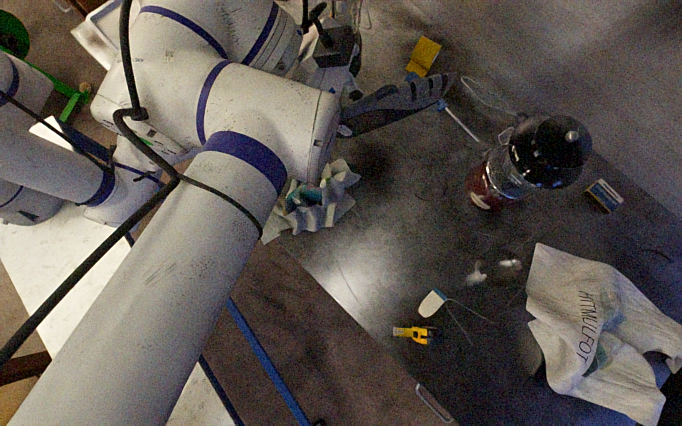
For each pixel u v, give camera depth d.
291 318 1.643
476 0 0.827
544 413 0.753
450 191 0.859
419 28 0.962
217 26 0.366
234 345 1.611
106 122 0.342
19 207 0.868
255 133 0.310
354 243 0.826
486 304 0.801
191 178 0.275
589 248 0.835
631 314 0.793
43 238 0.931
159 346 0.224
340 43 0.397
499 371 0.770
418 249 0.826
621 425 0.751
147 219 1.732
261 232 0.308
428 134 0.892
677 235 0.847
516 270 0.802
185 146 0.364
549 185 0.607
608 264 0.828
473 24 0.883
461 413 0.749
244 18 0.383
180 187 0.281
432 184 0.862
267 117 0.322
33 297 0.897
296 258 0.815
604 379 0.747
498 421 0.747
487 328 0.789
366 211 0.843
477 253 0.827
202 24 0.354
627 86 0.718
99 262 0.920
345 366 1.601
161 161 0.268
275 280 1.680
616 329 0.792
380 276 0.810
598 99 0.786
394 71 0.930
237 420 0.868
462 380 0.764
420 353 0.774
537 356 0.778
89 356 0.209
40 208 0.905
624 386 0.719
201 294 0.249
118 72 0.330
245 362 1.596
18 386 1.337
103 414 0.199
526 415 0.751
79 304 0.895
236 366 1.591
